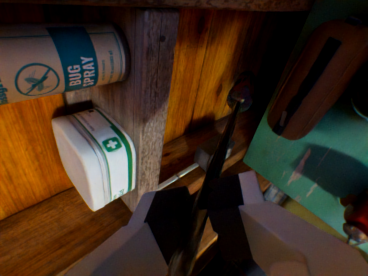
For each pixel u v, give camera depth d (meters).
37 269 0.337
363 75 0.413
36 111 0.327
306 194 0.581
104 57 0.226
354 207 0.435
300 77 0.383
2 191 0.358
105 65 0.230
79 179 0.335
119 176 0.327
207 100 0.649
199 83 0.577
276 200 1.097
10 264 0.336
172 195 0.067
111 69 0.238
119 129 0.326
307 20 0.446
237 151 0.643
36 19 0.268
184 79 0.525
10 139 0.323
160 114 0.298
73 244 0.373
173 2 0.216
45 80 0.198
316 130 0.507
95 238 0.387
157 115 0.295
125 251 0.053
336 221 0.548
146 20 0.210
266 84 0.906
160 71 0.256
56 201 0.428
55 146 0.381
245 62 0.683
